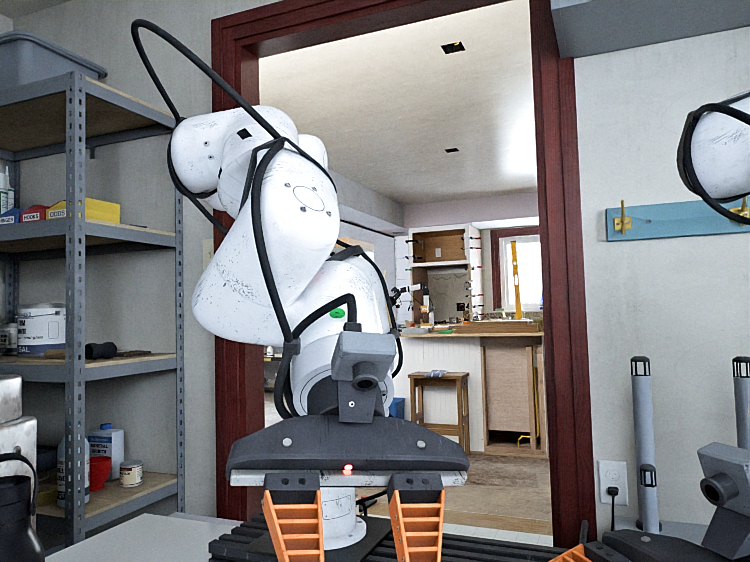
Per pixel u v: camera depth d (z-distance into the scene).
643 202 1.504
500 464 3.966
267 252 0.408
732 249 1.422
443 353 4.421
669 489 1.452
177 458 2.001
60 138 2.265
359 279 0.483
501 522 2.891
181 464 2.035
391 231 7.347
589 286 1.546
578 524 1.521
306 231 0.406
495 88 3.429
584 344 1.527
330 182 0.483
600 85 1.557
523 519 2.924
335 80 3.246
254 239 0.408
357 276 0.485
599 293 1.536
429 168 5.309
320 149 0.761
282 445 0.355
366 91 3.420
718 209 0.528
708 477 0.349
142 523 1.061
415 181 5.825
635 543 0.368
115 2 2.266
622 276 1.516
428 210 6.976
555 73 1.593
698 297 1.446
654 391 1.475
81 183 1.685
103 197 2.246
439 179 5.765
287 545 0.322
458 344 4.379
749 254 1.408
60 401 2.289
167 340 2.093
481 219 6.721
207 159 0.625
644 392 1.326
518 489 3.411
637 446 1.333
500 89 3.447
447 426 4.344
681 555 0.345
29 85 1.759
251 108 0.470
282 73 3.133
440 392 4.417
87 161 2.288
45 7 2.409
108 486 1.918
